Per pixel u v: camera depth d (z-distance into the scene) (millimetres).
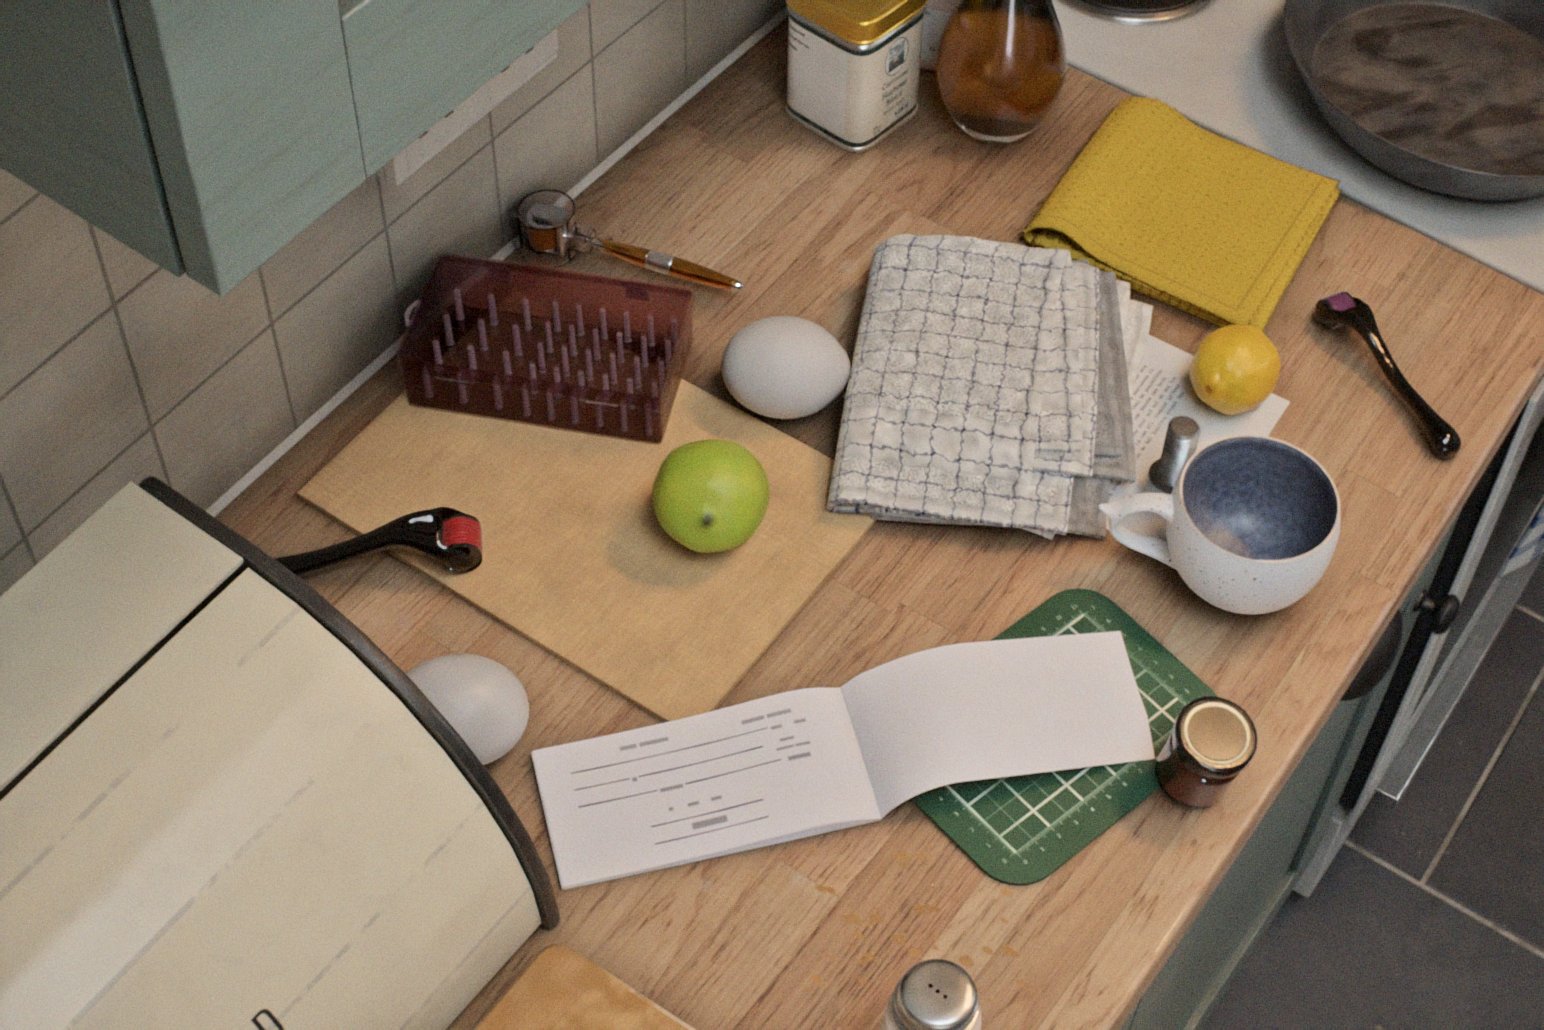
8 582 1145
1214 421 1333
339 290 1284
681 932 1106
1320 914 2124
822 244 1429
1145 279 1392
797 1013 1077
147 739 968
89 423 1142
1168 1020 1649
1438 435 1308
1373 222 1452
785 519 1275
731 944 1102
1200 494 1254
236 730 980
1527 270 1429
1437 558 1601
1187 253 1408
